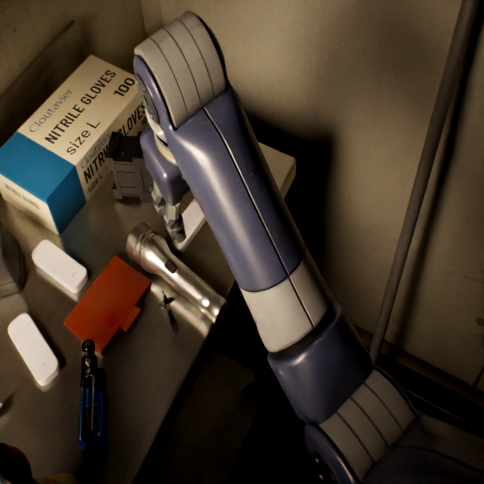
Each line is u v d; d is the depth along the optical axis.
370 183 1.137
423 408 1.532
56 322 0.723
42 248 0.773
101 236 0.796
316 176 1.208
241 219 0.438
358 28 0.939
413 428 0.419
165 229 0.798
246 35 1.074
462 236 1.094
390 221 1.173
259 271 0.444
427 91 0.943
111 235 0.796
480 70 0.872
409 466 0.370
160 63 0.421
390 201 1.138
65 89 0.871
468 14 0.757
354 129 1.074
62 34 0.924
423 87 0.942
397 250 1.024
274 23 1.023
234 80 1.163
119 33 1.089
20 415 0.657
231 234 0.444
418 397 1.512
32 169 0.780
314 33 0.991
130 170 0.786
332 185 1.199
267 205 0.442
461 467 0.331
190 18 0.436
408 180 1.081
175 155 0.450
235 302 1.727
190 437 1.258
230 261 0.459
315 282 0.455
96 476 0.615
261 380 1.271
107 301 0.719
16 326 0.708
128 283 0.733
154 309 0.727
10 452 0.473
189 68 0.427
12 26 0.842
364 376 0.459
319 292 0.454
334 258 1.346
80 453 0.629
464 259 1.128
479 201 1.023
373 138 1.063
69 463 0.624
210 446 1.246
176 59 0.424
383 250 1.238
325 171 1.184
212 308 0.692
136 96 0.861
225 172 0.433
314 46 1.007
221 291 0.738
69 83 0.879
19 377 0.683
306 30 0.996
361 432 0.432
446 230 1.107
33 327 0.706
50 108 0.848
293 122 1.147
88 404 0.631
